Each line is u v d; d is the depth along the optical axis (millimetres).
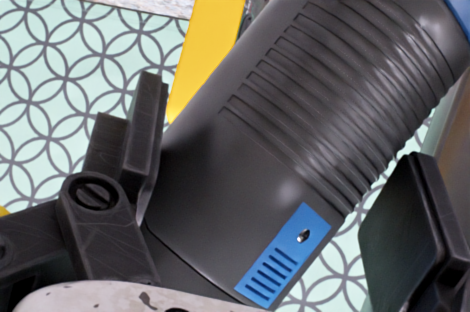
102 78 740
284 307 671
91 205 132
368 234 192
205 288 166
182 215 166
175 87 462
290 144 167
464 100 300
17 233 128
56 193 727
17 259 123
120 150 156
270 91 169
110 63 742
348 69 168
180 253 165
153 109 157
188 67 462
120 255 124
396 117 177
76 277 123
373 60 168
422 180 175
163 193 170
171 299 111
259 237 168
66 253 129
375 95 170
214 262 166
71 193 135
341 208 181
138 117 153
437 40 173
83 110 737
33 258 124
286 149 166
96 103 737
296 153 167
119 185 138
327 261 674
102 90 738
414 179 175
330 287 671
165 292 112
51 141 736
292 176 167
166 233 166
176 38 733
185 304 111
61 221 131
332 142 169
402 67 171
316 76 167
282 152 167
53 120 739
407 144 685
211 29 464
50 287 108
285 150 166
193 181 168
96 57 745
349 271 672
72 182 135
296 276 182
